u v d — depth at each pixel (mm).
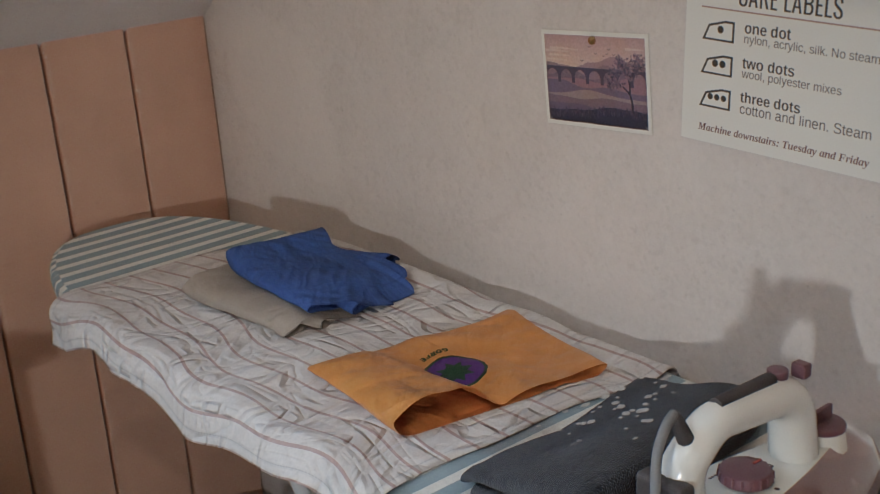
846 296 1133
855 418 1164
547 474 1002
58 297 1538
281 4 1693
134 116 1819
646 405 1103
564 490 980
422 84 1510
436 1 1448
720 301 1247
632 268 1326
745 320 1229
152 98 1830
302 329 1401
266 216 1881
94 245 1711
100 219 1824
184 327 1430
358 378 1234
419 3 1473
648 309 1325
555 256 1413
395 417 1152
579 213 1365
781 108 1128
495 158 1445
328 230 1761
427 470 1106
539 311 1461
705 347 1279
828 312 1153
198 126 1889
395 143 1584
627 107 1267
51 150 1752
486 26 1395
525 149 1402
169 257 1652
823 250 1138
